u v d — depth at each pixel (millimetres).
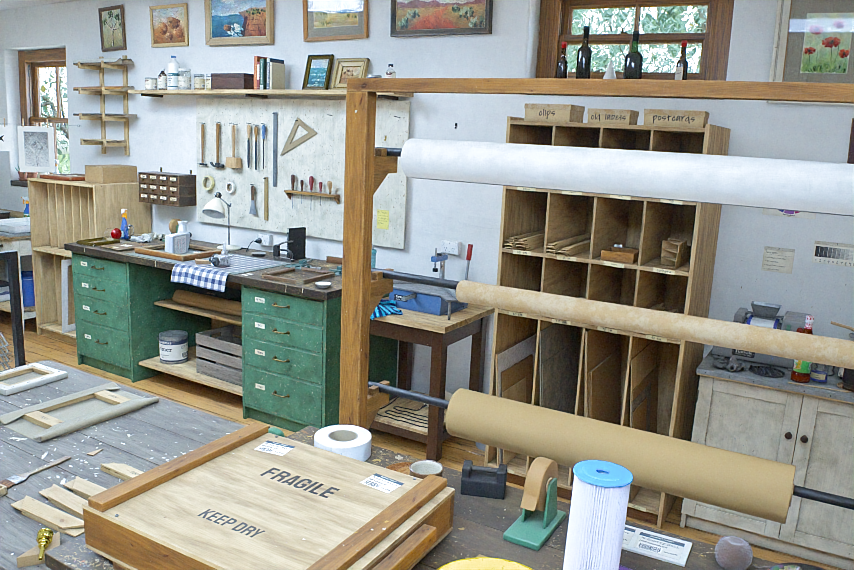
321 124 4704
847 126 3239
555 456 1909
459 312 4110
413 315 3993
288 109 4824
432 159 1971
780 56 3310
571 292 3867
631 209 3780
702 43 3650
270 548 1319
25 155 5930
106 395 2497
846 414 2933
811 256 3403
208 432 2290
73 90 5743
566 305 1868
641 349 3491
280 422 4329
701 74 3667
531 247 3567
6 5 6132
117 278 4866
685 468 1737
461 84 1782
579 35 3954
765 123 3414
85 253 4957
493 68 4078
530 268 3920
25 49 6467
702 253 3253
